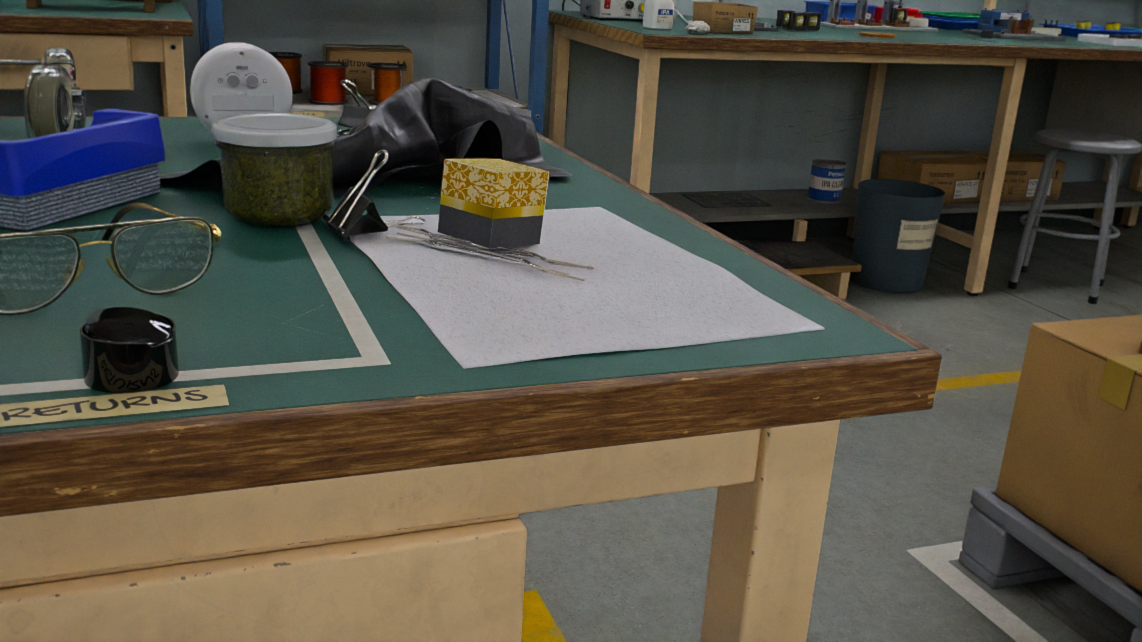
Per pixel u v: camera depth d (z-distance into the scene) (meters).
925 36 3.149
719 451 0.623
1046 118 4.098
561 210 0.868
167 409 0.478
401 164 0.949
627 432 0.547
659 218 0.867
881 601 1.715
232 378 0.515
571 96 3.394
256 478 0.484
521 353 0.564
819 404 0.586
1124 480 1.533
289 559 0.539
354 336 0.576
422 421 0.504
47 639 0.504
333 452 0.493
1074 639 1.649
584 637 1.581
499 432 0.521
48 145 0.730
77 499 0.458
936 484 2.110
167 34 2.241
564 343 0.580
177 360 0.511
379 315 0.611
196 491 0.476
